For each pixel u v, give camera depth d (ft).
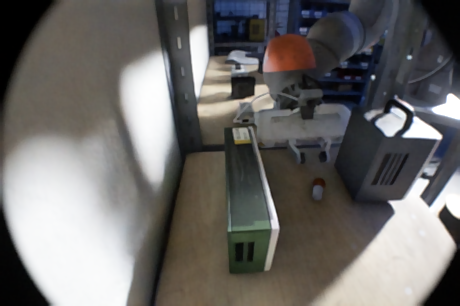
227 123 1.946
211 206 1.130
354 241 0.942
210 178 1.316
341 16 1.661
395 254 0.870
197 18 2.643
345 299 0.733
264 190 0.777
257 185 0.798
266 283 0.800
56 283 0.310
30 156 0.290
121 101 0.618
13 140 0.254
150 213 0.828
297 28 8.113
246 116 1.863
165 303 0.732
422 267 0.799
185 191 1.223
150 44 0.875
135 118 0.721
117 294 0.517
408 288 0.733
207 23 4.403
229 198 0.747
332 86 10.510
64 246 0.351
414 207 1.092
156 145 0.941
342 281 0.792
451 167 2.512
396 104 0.951
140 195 0.739
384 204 1.122
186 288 0.782
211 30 4.495
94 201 0.464
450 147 3.692
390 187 1.036
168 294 0.760
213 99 2.460
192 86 1.281
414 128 0.918
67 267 0.349
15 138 0.258
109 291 0.481
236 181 0.817
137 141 0.733
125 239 0.602
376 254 0.879
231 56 4.159
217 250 0.921
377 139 0.903
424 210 1.069
